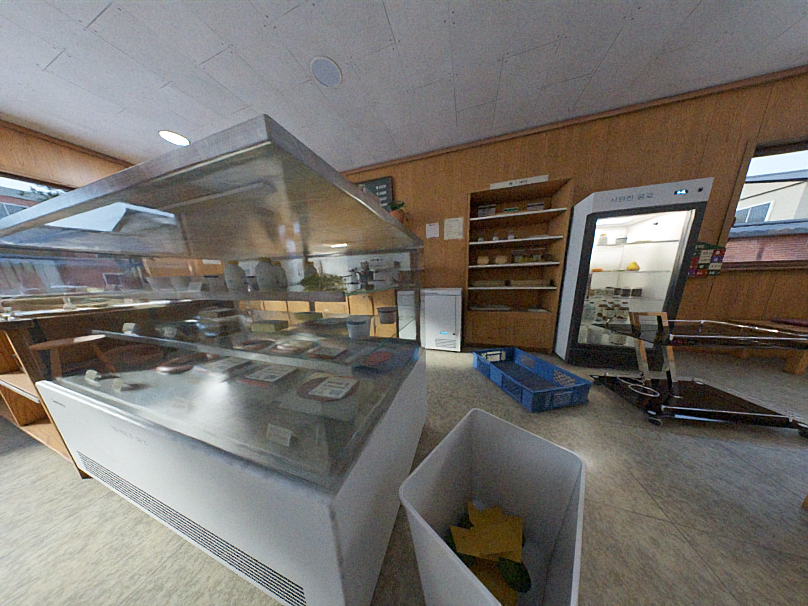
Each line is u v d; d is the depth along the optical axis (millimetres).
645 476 702
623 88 1403
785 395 1133
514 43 1115
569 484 451
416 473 411
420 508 427
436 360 1728
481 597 267
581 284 1421
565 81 1342
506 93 1420
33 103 1408
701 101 1452
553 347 1822
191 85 1307
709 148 1489
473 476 620
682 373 1406
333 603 333
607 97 1472
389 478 488
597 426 937
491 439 580
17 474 767
